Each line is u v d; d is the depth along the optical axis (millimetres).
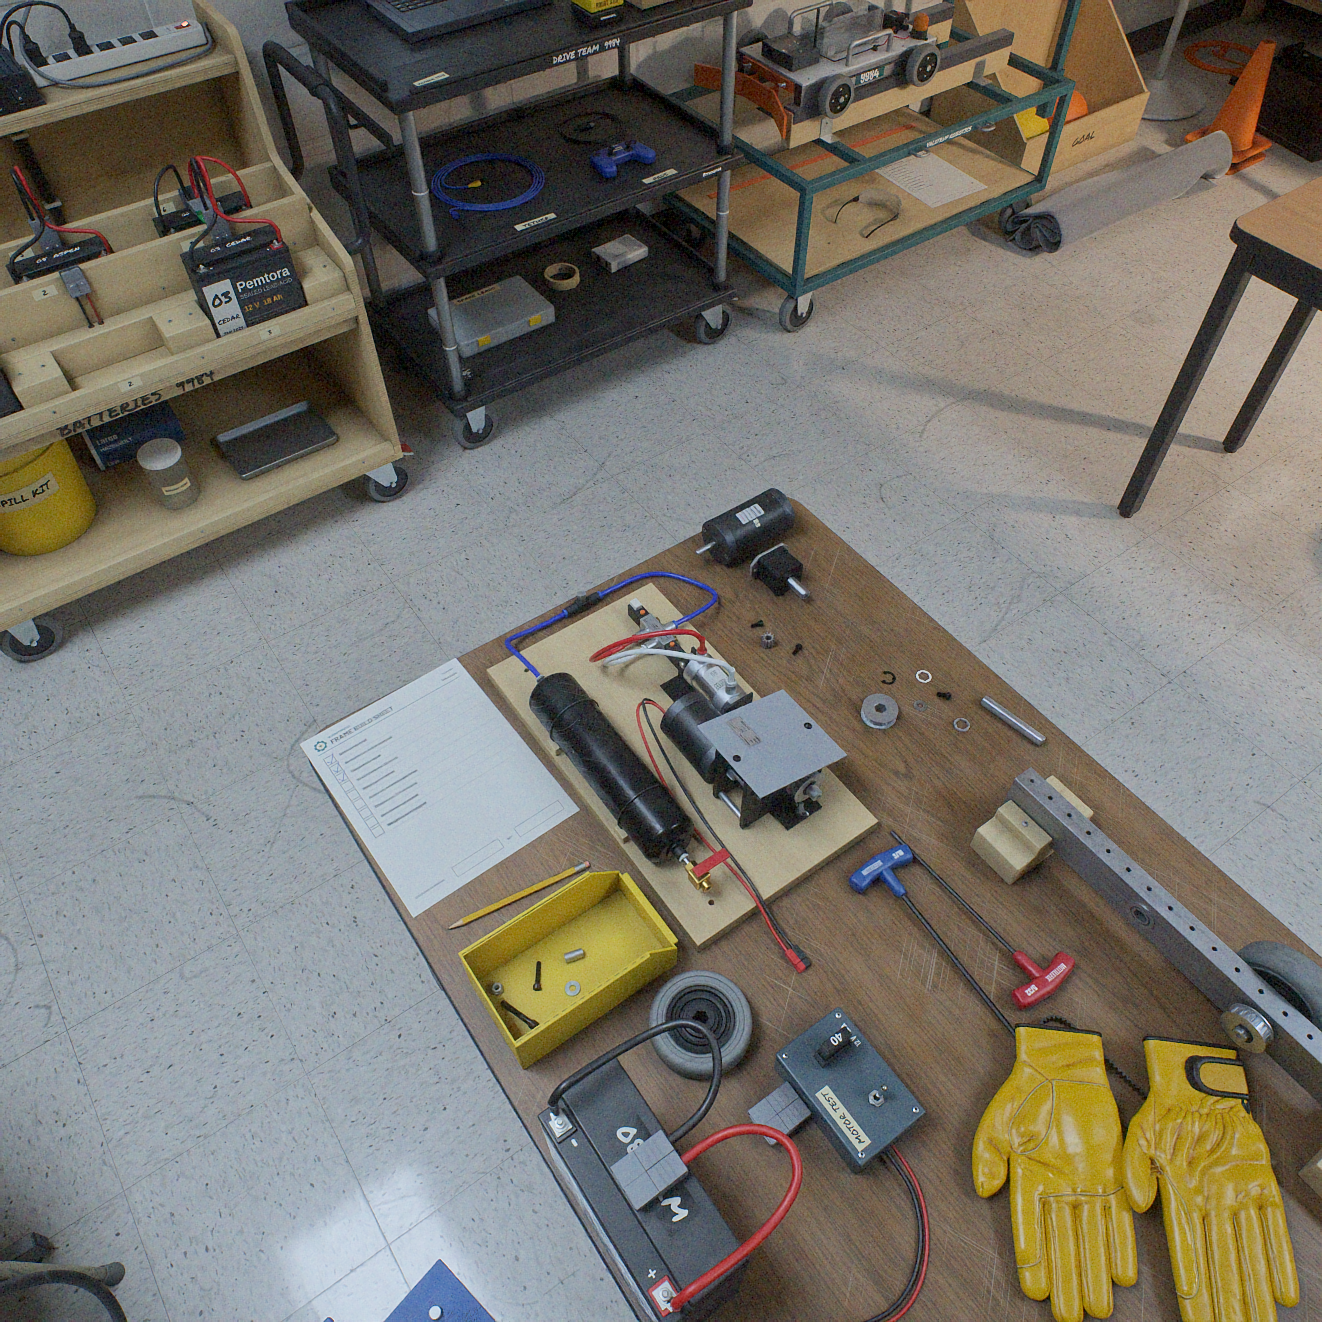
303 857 1994
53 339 1965
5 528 2179
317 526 2544
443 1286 1544
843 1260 922
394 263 2822
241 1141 1683
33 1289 1559
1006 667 2255
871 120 3390
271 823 2040
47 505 2179
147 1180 1649
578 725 1178
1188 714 2174
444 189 2447
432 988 1834
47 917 1924
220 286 1970
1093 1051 1000
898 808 1201
